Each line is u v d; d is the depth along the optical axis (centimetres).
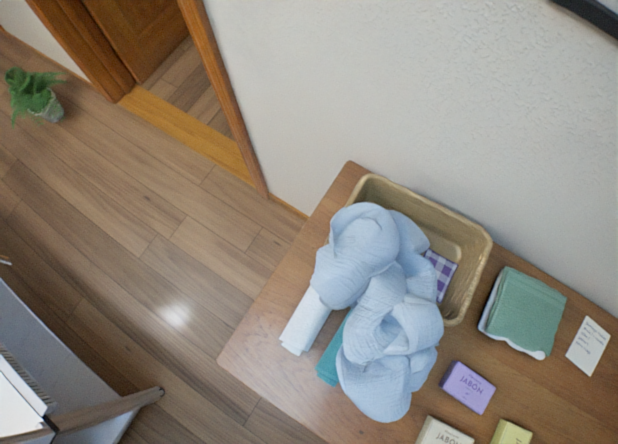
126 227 158.0
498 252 72.8
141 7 155.8
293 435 129.8
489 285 70.6
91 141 173.4
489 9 35.1
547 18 32.0
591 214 51.0
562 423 61.3
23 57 195.9
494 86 43.4
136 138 173.2
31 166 169.8
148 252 154.1
